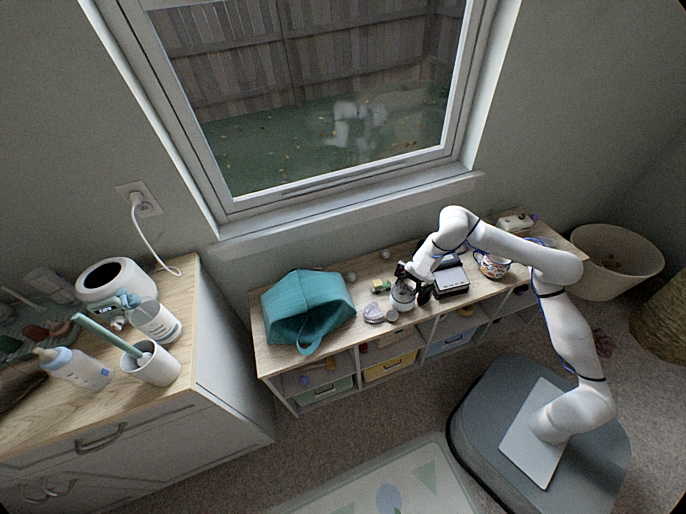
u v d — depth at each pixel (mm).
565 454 960
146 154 704
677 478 1103
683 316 1243
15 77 545
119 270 762
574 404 782
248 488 1206
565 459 951
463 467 1174
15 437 596
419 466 1198
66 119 611
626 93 1093
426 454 1223
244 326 1302
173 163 739
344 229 1110
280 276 1180
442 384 1417
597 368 757
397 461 1215
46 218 735
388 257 1190
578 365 772
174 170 752
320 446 1284
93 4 562
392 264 1183
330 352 950
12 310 823
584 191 1488
